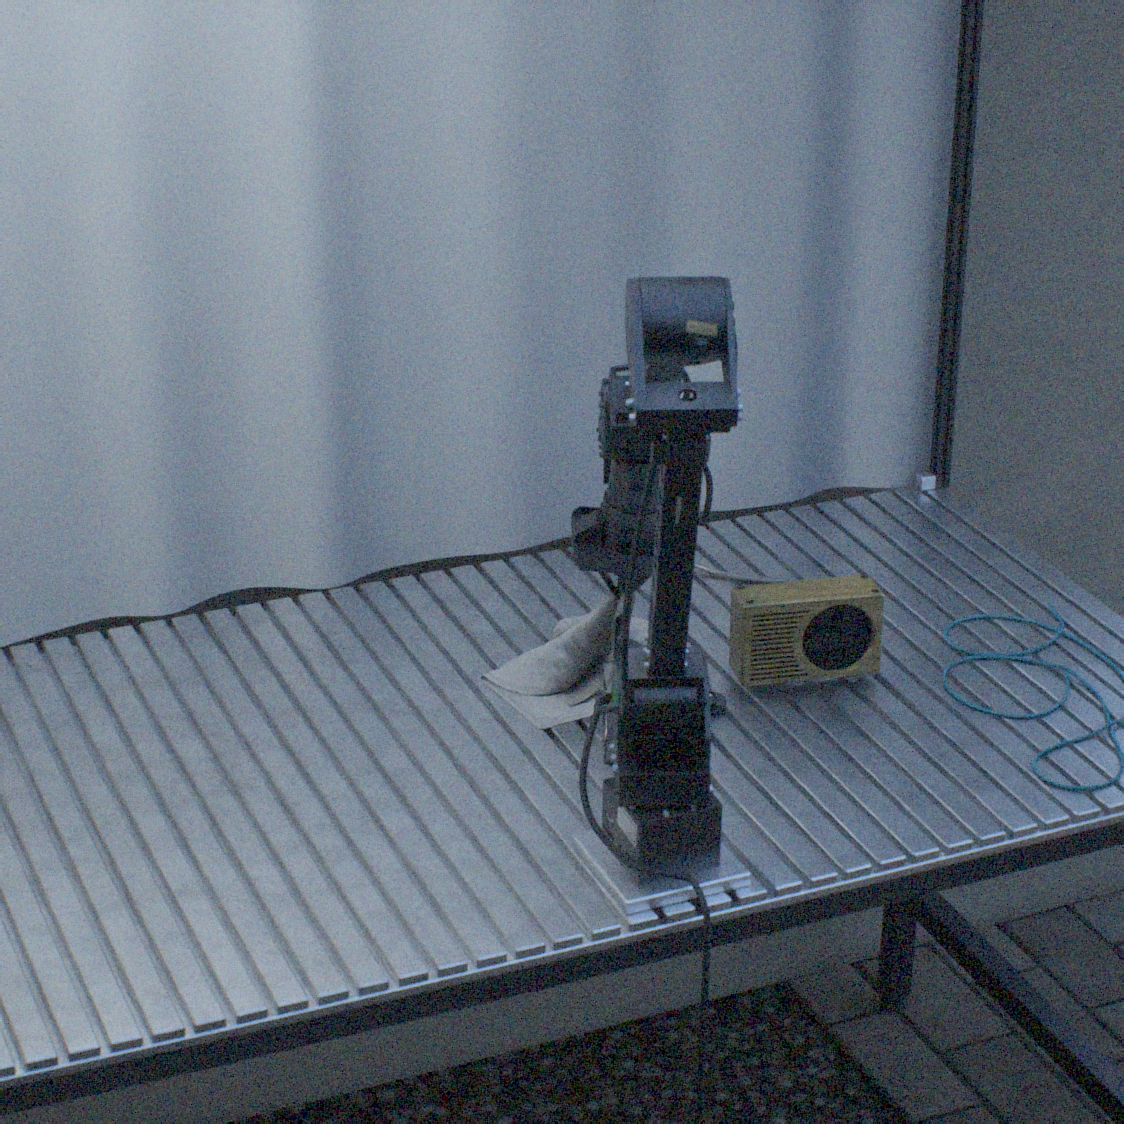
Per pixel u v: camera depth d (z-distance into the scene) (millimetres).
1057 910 3692
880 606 2651
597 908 2297
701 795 2294
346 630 2789
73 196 2600
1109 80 3135
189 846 2385
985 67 3051
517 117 2753
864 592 2647
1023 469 3330
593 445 2978
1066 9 3065
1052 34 3072
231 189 2670
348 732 2584
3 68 2505
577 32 2745
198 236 2675
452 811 2462
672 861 2310
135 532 2771
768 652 2644
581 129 2797
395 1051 3289
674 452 2062
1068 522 3400
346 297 2757
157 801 2479
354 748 2554
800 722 2612
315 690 2663
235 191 2672
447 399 2875
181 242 2665
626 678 2232
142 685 2669
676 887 2303
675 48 2813
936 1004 3478
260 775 2505
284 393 2777
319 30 2613
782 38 2842
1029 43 3063
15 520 2701
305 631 2785
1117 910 3693
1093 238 3224
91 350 2676
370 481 2871
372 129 2702
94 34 2532
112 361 2685
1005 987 3140
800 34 2847
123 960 2211
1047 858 2473
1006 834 2440
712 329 2060
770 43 2841
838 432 3119
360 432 2836
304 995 2168
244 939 2244
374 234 2753
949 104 2971
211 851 2375
